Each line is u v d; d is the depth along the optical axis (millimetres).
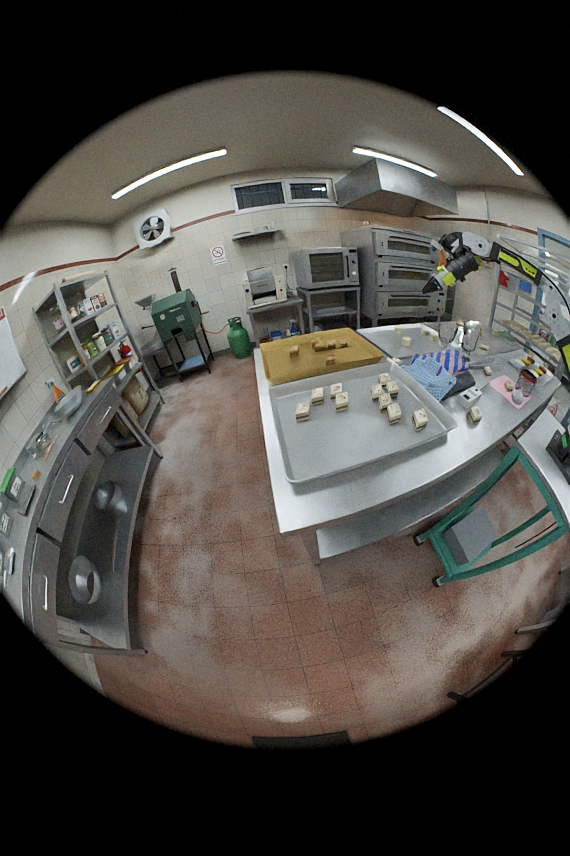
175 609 672
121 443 1601
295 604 718
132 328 2223
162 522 1128
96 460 1318
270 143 795
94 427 829
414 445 345
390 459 368
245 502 1217
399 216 1935
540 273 117
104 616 403
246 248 2128
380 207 1777
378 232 1500
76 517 867
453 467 318
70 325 827
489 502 826
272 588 796
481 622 294
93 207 667
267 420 509
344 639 528
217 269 2232
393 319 2885
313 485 358
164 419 2032
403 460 360
